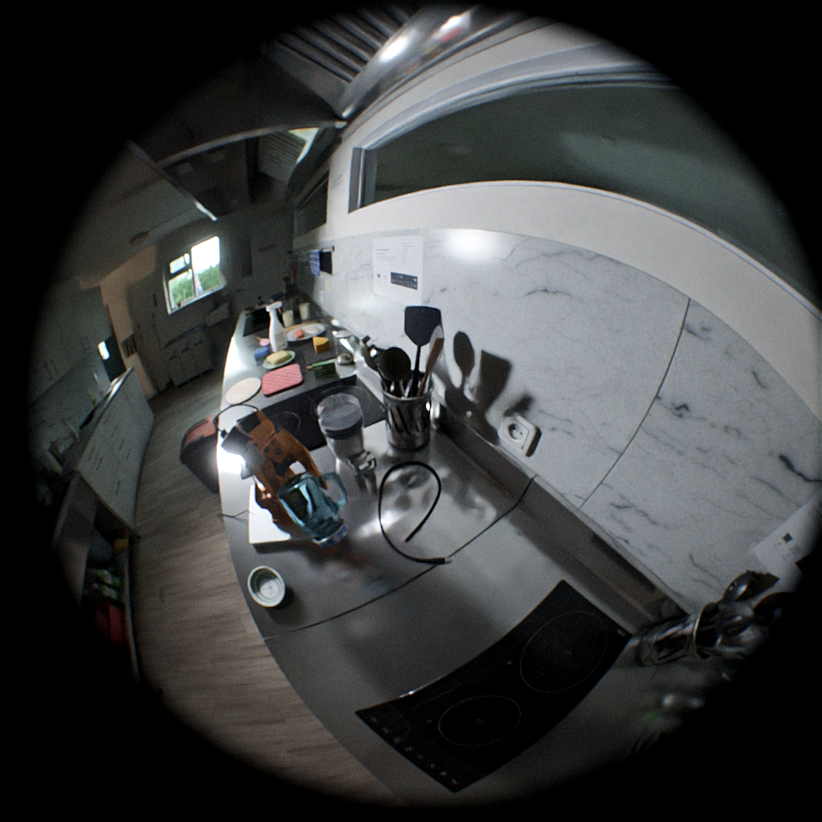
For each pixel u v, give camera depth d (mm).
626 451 311
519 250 346
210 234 1712
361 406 808
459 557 446
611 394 313
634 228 176
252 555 375
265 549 398
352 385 901
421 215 494
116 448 670
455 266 479
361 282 876
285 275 1778
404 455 662
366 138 483
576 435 393
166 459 1334
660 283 182
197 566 756
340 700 147
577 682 151
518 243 340
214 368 2682
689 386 191
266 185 1149
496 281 415
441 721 124
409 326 613
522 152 1173
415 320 602
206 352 2437
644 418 273
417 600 367
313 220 2736
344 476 594
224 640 434
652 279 190
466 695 182
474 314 495
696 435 191
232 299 2624
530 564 423
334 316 1262
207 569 782
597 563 375
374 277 776
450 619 334
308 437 682
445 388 678
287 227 2447
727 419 135
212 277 4820
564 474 439
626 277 223
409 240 557
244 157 580
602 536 363
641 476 291
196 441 1023
